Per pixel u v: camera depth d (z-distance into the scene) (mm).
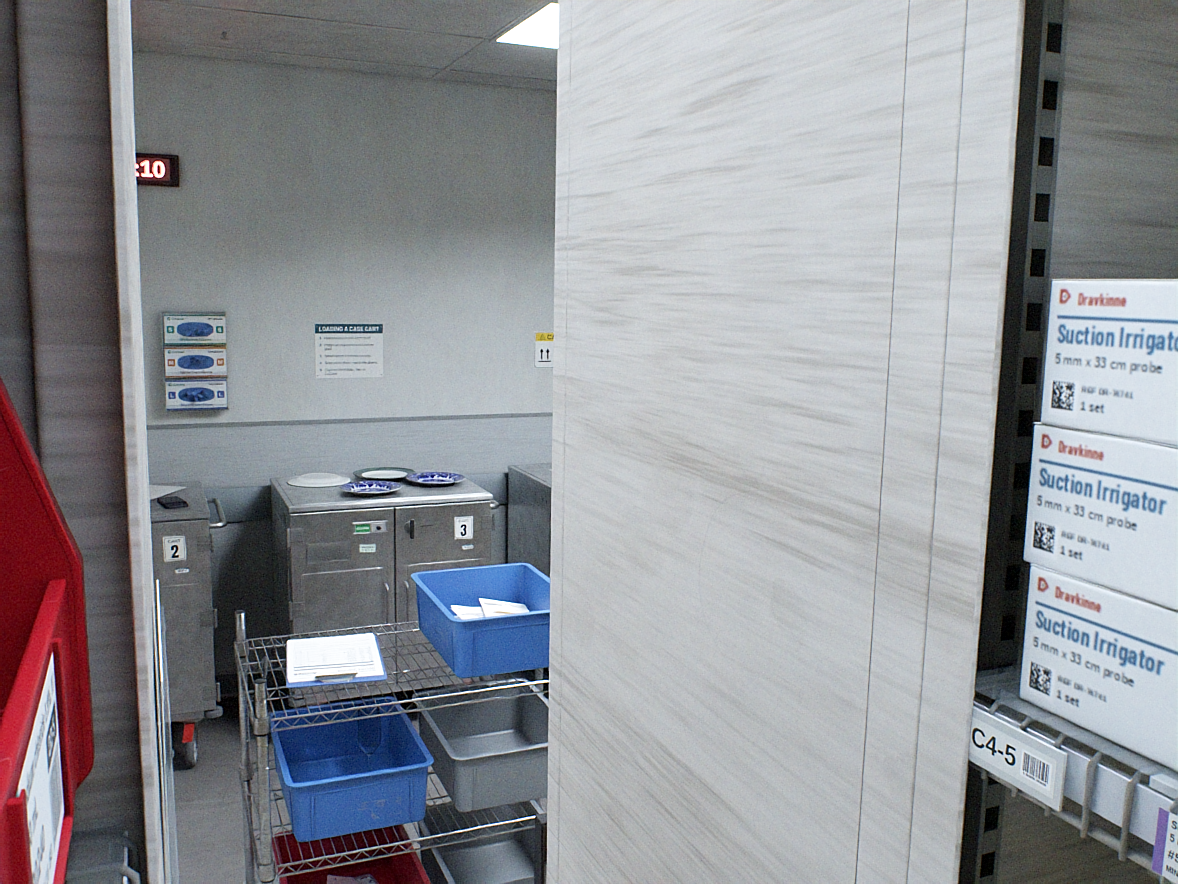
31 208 314
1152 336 390
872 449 516
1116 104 500
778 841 609
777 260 586
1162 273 529
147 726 320
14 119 317
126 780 348
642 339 750
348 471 4664
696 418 681
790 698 592
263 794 2201
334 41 3888
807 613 573
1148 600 396
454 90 4612
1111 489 409
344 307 4555
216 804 3628
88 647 338
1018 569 504
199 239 4277
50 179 314
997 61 428
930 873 486
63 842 250
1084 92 491
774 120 583
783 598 595
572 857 923
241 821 3517
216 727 4260
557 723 940
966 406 453
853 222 522
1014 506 495
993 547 502
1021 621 523
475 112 4664
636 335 759
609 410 809
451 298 4743
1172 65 512
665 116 703
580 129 839
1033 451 447
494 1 3305
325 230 4476
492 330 4843
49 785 234
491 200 4752
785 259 579
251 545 4538
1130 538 402
